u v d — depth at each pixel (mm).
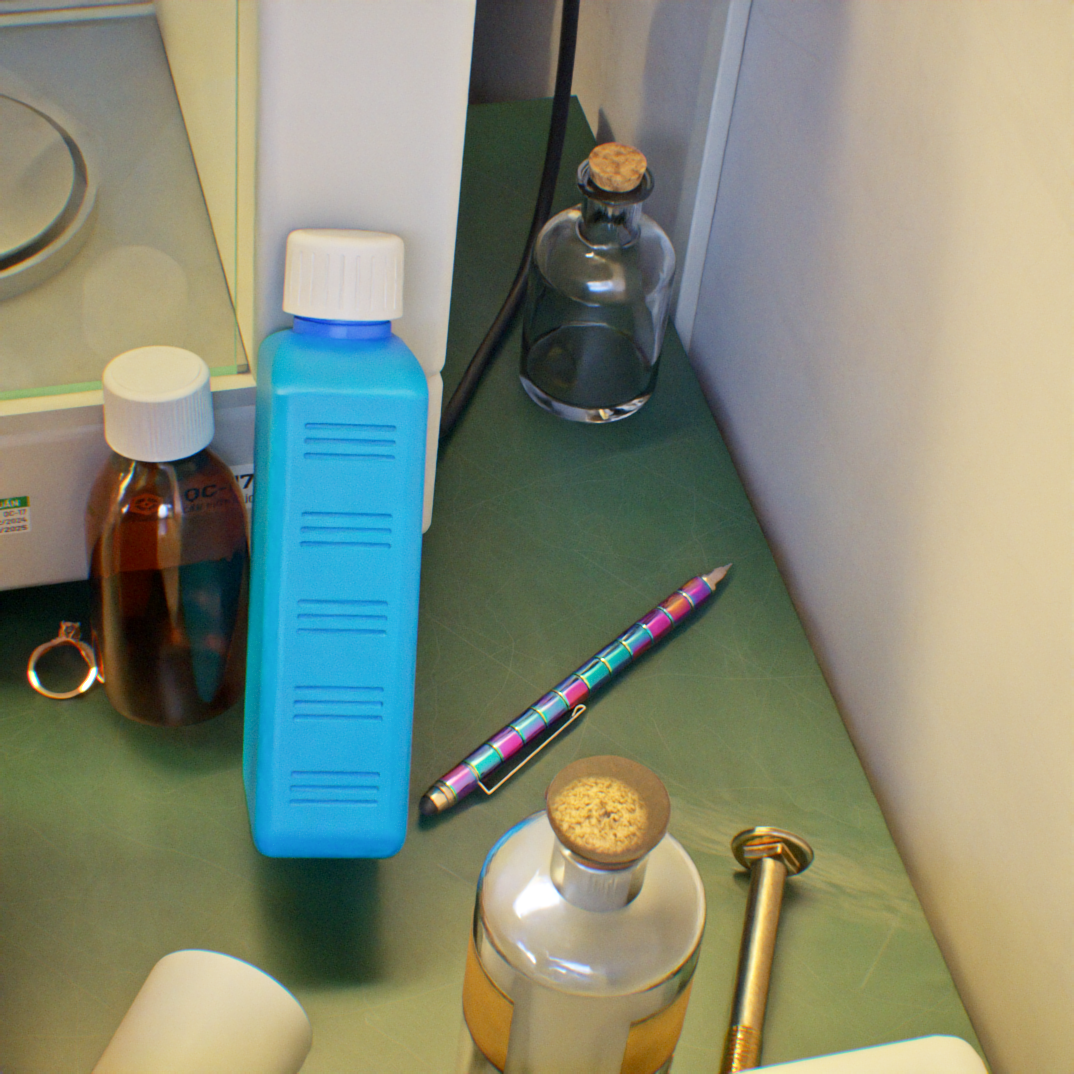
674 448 913
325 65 701
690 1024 753
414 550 714
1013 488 710
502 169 1009
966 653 756
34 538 807
